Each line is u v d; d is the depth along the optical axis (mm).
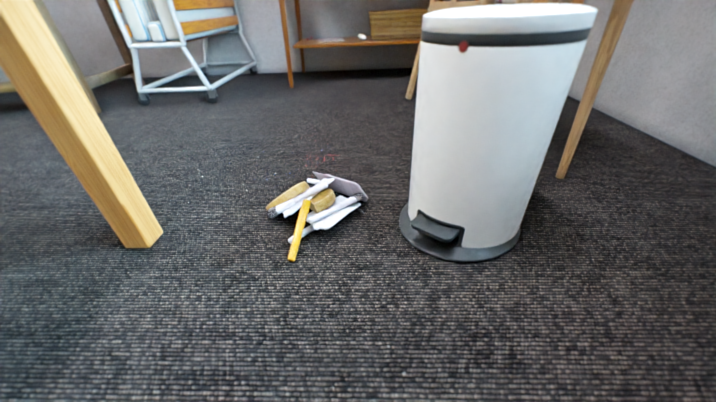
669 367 432
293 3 2097
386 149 1091
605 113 1310
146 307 555
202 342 493
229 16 1997
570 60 433
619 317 500
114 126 1430
